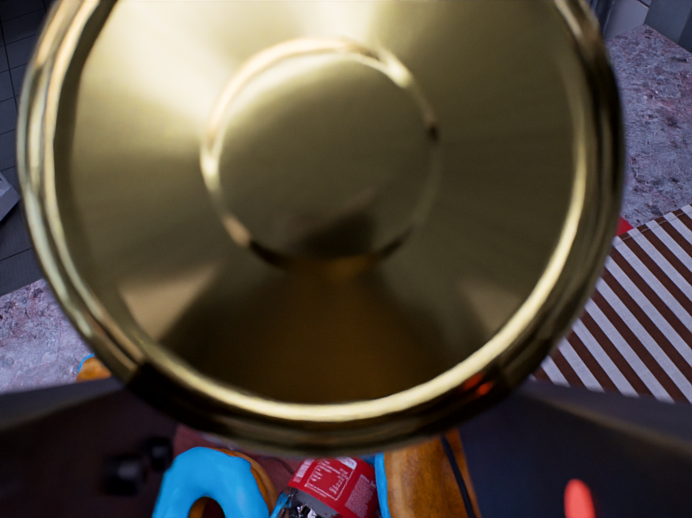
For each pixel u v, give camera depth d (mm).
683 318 544
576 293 79
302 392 79
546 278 78
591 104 76
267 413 78
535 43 76
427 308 78
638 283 571
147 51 75
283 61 75
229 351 78
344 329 78
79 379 474
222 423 79
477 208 77
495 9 75
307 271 77
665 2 829
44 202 76
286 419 78
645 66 771
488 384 79
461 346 79
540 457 71
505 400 85
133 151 76
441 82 76
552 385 87
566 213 78
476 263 78
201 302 77
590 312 556
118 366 79
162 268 77
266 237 77
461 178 77
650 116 714
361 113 76
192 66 75
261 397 79
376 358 79
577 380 517
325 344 78
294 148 76
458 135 77
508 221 77
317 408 79
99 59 75
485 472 95
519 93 76
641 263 584
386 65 75
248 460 361
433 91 76
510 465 82
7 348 588
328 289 78
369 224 77
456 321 78
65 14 75
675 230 605
